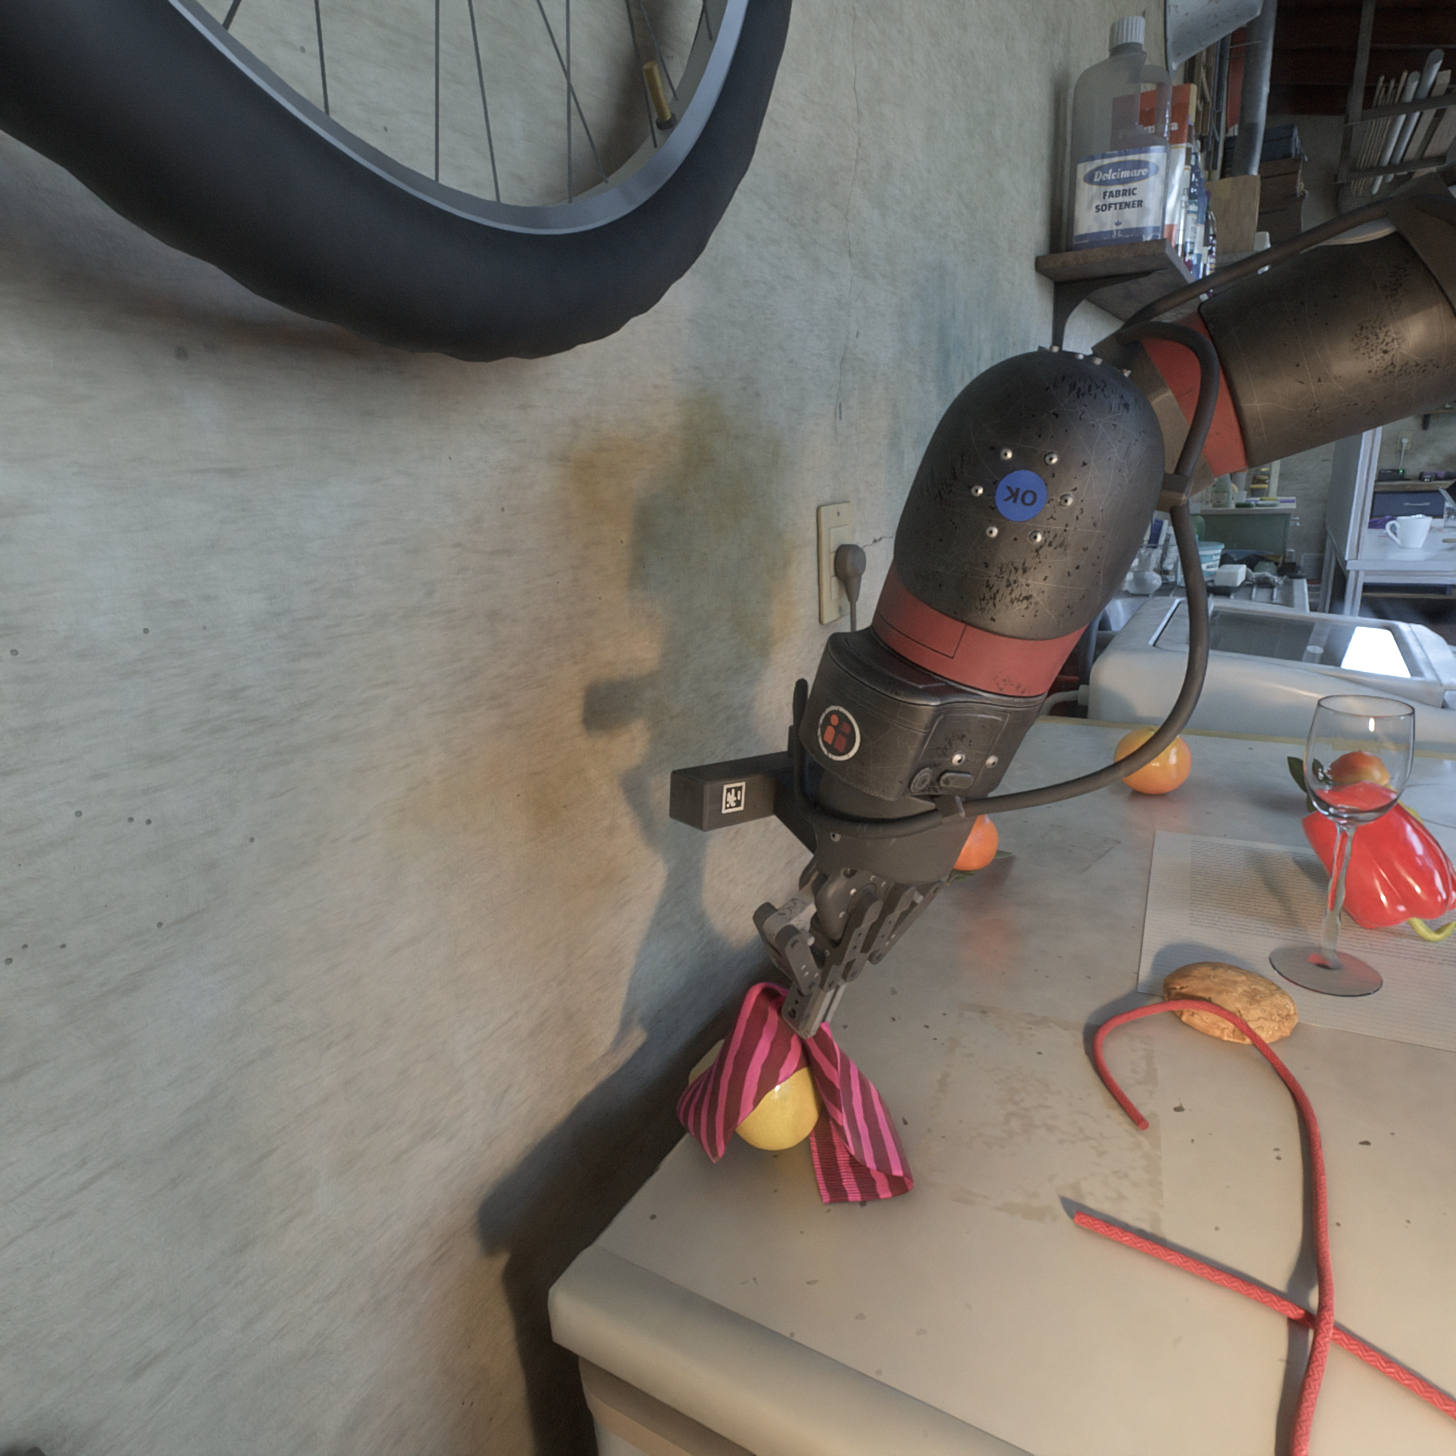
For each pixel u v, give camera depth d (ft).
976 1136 1.775
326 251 0.971
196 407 1.253
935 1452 1.222
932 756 1.236
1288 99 17.995
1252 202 9.266
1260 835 2.990
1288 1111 1.792
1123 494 1.100
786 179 2.574
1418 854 2.271
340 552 1.469
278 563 1.379
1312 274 1.335
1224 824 3.088
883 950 1.629
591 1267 1.534
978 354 4.281
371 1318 1.690
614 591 2.092
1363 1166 1.651
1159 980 2.236
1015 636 1.164
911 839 1.340
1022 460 1.093
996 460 1.108
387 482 1.532
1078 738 4.041
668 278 1.609
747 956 2.860
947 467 1.158
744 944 2.834
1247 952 2.334
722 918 2.695
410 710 1.623
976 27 3.797
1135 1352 1.342
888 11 3.041
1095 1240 1.532
